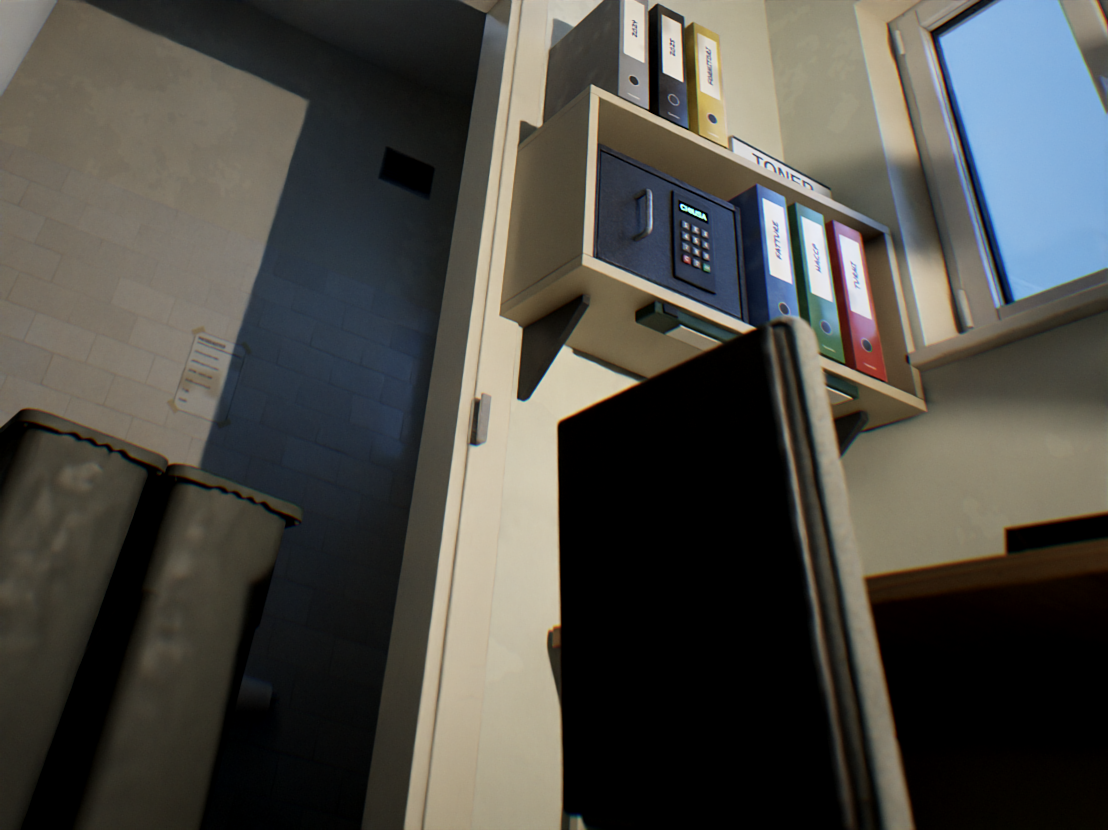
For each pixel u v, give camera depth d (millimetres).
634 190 1795
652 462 1043
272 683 2737
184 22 3905
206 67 3829
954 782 1452
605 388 1837
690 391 1026
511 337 1791
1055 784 1336
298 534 2995
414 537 1610
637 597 992
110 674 1535
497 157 2041
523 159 2016
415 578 1547
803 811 741
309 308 3443
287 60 4035
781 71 2664
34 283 3061
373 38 4124
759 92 2613
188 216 3432
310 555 2976
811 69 2551
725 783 815
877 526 1797
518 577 1552
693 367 1035
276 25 4115
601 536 1079
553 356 1704
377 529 3113
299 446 3150
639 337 1773
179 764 1474
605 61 2011
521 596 1537
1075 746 1334
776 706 795
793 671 792
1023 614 991
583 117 1849
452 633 1446
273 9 4097
